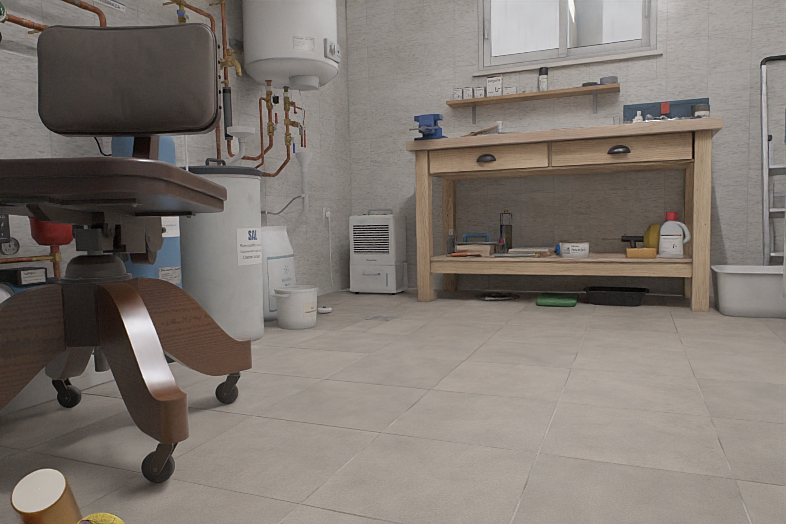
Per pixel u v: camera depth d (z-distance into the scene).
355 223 3.539
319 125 3.535
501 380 1.624
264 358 1.951
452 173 3.087
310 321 2.486
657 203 3.219
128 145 1.826
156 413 0.993
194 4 2.520
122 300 1.103
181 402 0.991
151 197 1.028
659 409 1.355
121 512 0.926
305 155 3.027
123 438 1.248
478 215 3.613
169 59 1.376
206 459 1.127
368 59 3.810
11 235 1.786
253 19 2.605
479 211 3.609
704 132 2.599
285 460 1.113
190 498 0.968
